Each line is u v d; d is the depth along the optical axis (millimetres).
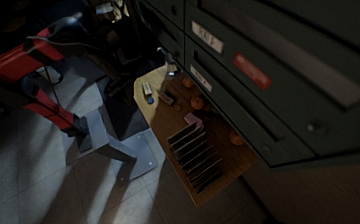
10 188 1277
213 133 646
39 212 1169
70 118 559
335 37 110
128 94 432
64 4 3253
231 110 308
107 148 859
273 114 207
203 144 434
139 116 1584
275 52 168
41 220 1138
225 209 1116
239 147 607
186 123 678
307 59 140
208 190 535
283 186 703
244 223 1059
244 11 164
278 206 847
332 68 118
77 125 596
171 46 418
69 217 1143
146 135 1475
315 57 125
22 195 1242
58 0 3384
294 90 160
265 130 244
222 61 251
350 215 436
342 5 94
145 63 1988
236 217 1083
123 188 1240
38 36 276
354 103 122
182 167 520
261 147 274
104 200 1198
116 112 1627
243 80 229
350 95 122
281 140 217
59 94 1826
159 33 447
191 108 716
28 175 1331
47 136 1533
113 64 382
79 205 1185
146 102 749
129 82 404
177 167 584
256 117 257
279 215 892
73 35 288
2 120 1681
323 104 138
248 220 1067
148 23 484
